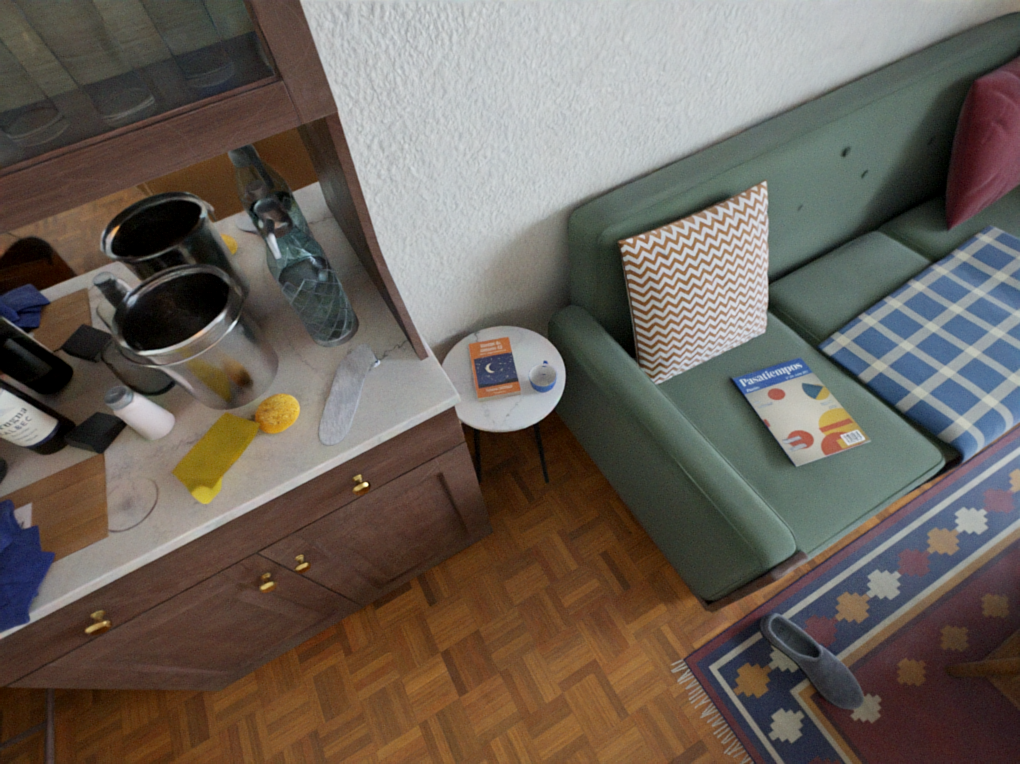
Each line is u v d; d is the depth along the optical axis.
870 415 1.213
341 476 0.838
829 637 1.323
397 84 0.801
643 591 1.438
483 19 0.793
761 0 1.033
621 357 1.185
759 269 1.185
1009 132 1.342
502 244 1.186
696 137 1.245
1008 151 1.374
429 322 1.263
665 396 1.127
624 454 1.236
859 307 1.396
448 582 1.508
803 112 1.267
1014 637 1.172
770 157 1.201
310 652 1.439
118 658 0.936
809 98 1.353
